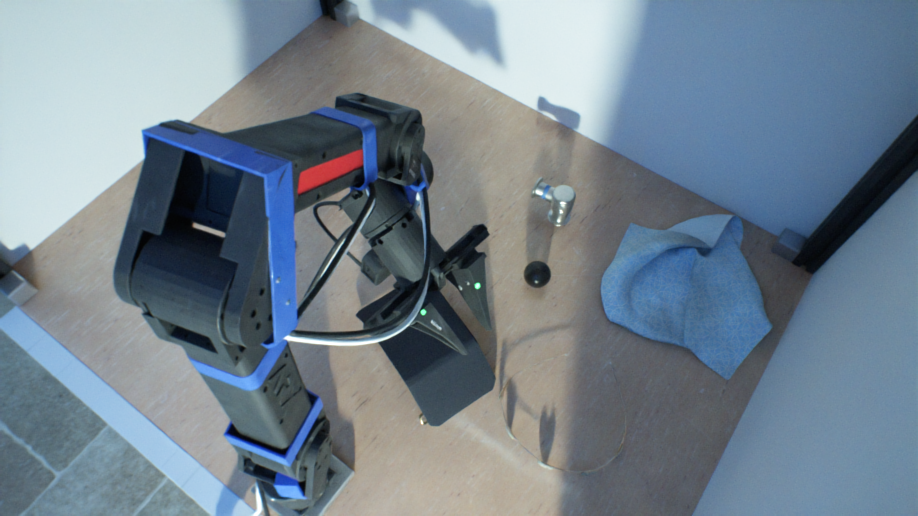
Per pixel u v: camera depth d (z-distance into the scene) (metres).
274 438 0.523
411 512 0.681
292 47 1.030
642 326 0.785
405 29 1.014
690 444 0.719
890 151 0.644
